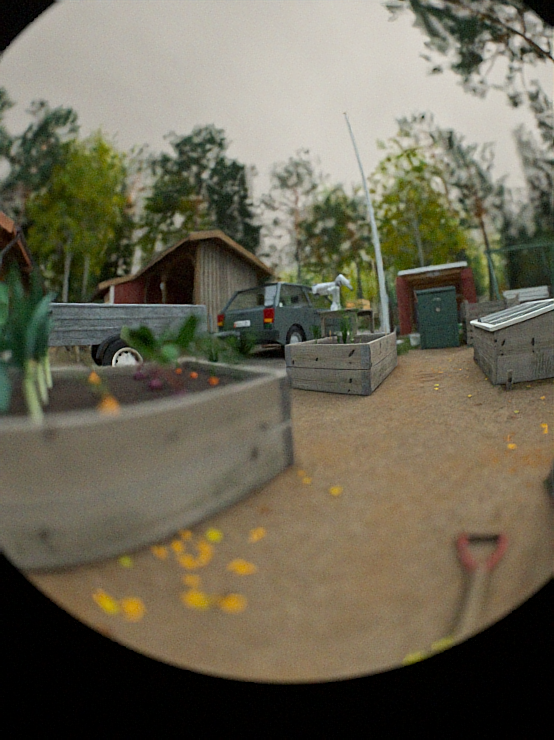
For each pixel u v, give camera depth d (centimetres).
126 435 37.0
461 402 110.5
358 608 14.4
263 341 392.5
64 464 23.0
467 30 161.2
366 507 49.2
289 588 22.4
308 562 30.6
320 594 20.0
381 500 51.0
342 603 16.6
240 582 23.6
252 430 67.6
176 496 41.5
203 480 49.4
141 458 38.1
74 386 63.4
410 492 50.9
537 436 46.1
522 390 92.3
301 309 442.2
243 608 15.8
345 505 52.0
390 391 163.9
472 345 280.6
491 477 41.2
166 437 44.8
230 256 672.6
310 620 12.8
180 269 800.9
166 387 81.2
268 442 72.4
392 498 50.6
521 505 22.5
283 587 22.7
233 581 23.6
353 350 173.1
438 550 24.1
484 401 100.4
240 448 62.5
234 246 599.8
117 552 21.4
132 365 102.5
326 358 187.0
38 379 41.3
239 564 29.5
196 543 34.7
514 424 63.7
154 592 14.3
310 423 123.5
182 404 50.4
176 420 48.1
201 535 38.3
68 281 1182.7
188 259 720.3
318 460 82.4
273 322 375.5
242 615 13.8
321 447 93.7
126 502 30.7
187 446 48.7
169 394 71.4
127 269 1312.2
